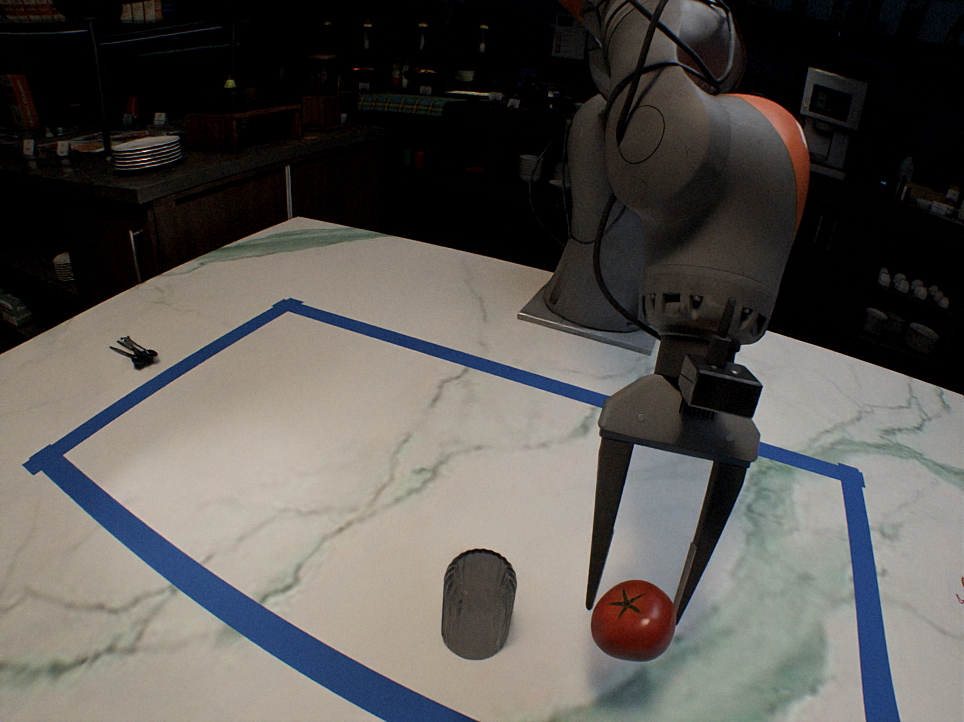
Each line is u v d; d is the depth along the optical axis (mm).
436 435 752
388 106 3154
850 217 2435
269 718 392
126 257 1273
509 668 466
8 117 4284
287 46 6688
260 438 707
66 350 835
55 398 717
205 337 917
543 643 492
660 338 422
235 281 1128
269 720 391
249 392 793
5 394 706
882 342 2663
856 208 2382
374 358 907
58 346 844
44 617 422
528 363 937
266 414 752
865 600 534
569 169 985
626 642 349
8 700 358
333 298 1089
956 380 2567
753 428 371
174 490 604
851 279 2574
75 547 500
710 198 331
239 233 1469
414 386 848
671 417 377
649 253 385
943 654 466
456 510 636
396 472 682
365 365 887
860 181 2467
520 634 500
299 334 954
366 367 882
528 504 655
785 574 574
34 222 1818
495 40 5702
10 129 2347
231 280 1132
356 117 3799
